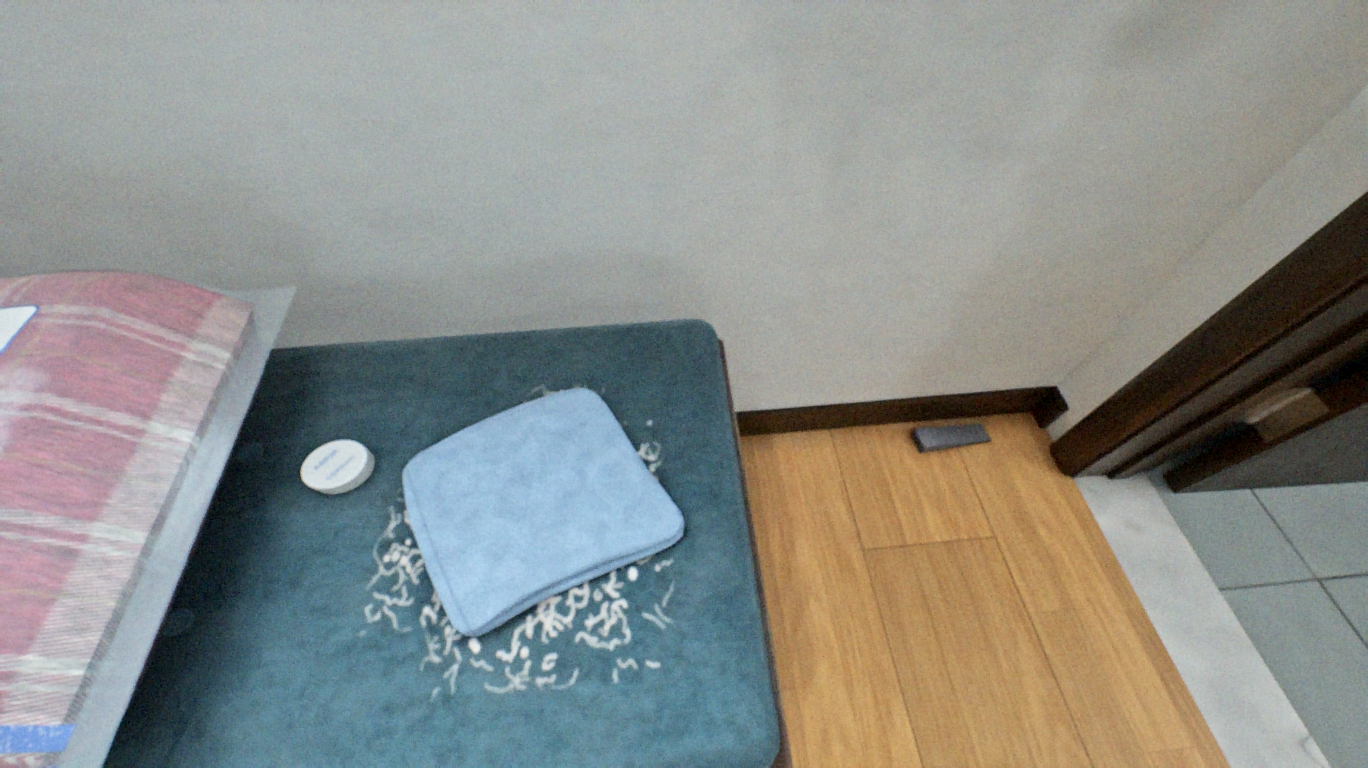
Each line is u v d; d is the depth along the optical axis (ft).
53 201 1.454
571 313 2.059
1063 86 1.448
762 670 1.113
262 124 1.330
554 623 1.141
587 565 1.172
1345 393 2.049
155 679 1.083
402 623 1.143
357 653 1.110
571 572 1.164
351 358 1.556
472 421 1.432
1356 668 2.394
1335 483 2.871
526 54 1.250
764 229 1.786
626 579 1.195
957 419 3.143
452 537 1.182
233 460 1.366
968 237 1.911
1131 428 2.447
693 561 1.218
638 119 1.413
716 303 2.091
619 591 1.181
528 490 1.248
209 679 1.083
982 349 2.577
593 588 1.184
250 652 1.111
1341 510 2.820
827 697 2.331
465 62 1.252
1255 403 2.183
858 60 1.336
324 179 1.475
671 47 1.267
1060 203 1.813
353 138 1.383
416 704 1.058
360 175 1.475
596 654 1.109
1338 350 1.848
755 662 1.113
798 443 3.053
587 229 1.714
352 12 1.145
